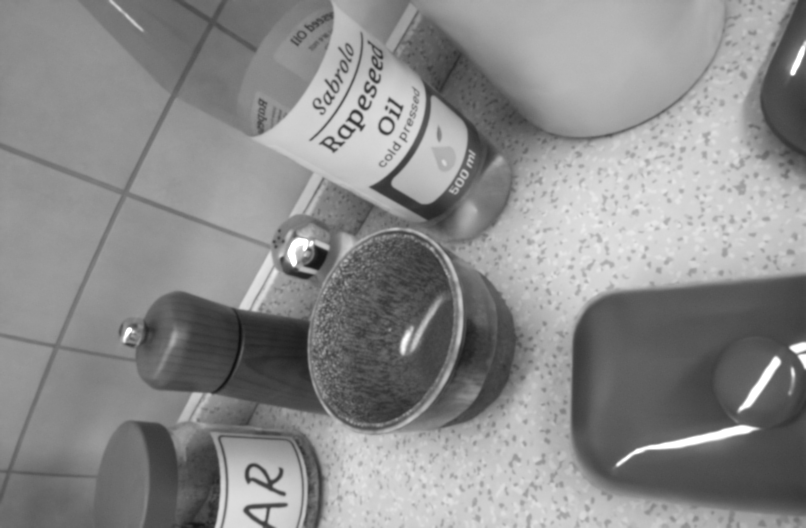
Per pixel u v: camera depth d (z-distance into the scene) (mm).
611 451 147
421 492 242
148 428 241
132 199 252
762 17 192
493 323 193
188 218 274
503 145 273
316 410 273
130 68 224
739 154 186
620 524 177
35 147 215
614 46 177
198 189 270
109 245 256
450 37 201
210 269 296
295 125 176
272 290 319
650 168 211
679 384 139
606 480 150
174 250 278
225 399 337
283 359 244
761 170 179
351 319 244
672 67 192
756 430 121
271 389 244
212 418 339
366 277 240
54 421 280
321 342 231
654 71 190
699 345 138
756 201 177
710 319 138
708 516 158
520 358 228
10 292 236
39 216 229
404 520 244
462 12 172
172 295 222
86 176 234
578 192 233
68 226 239
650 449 139
